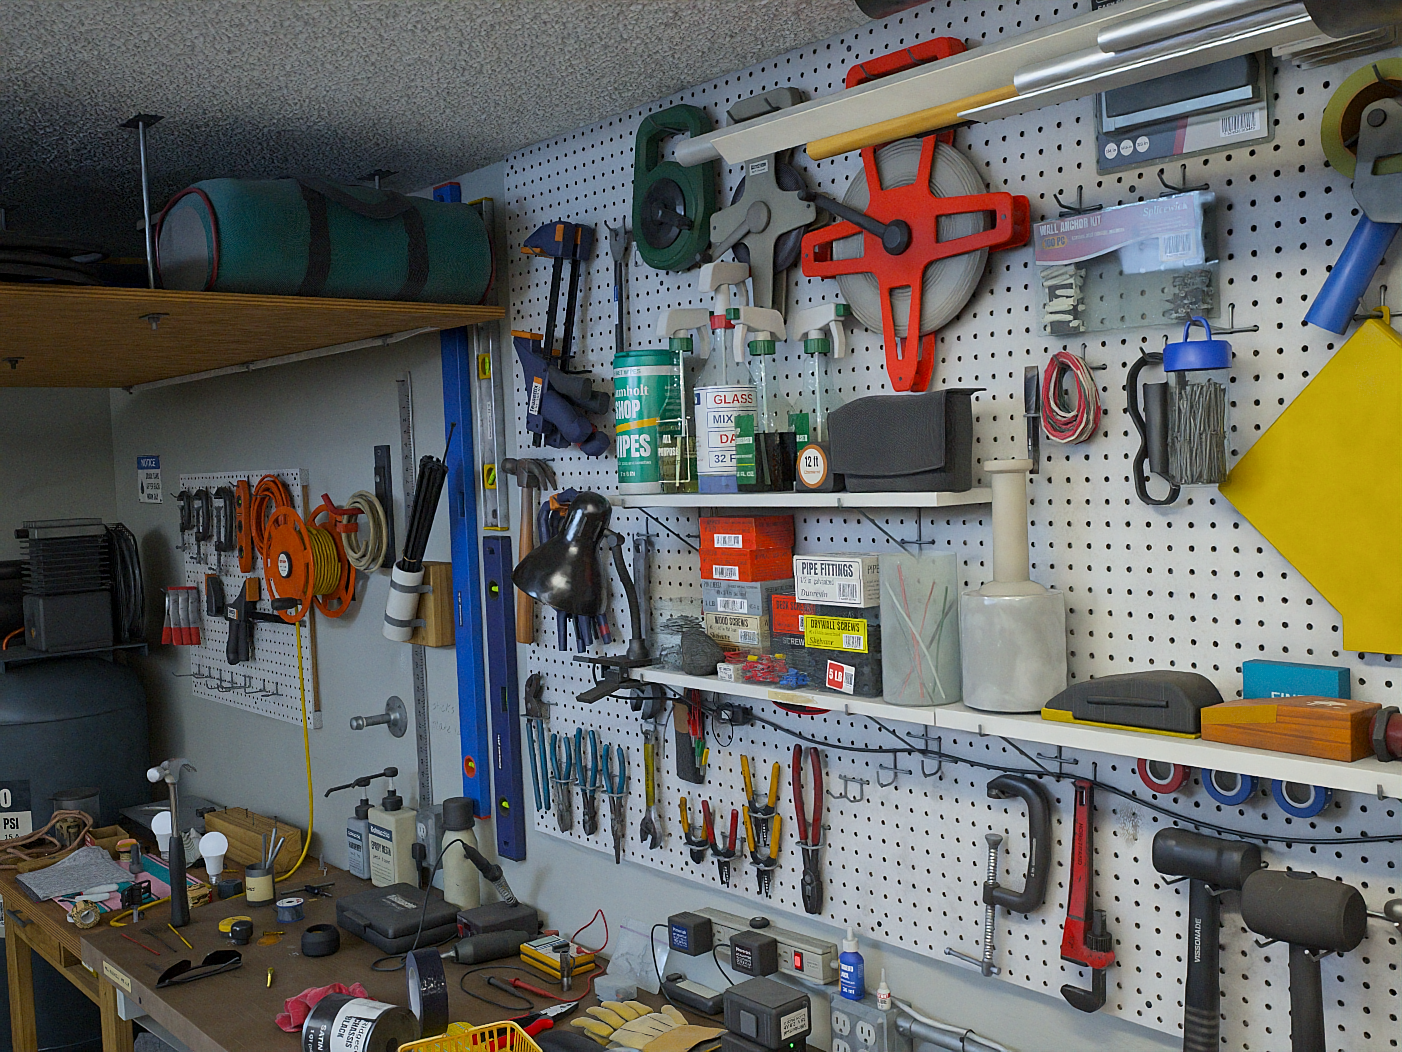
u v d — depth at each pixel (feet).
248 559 10.965
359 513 9.285
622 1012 6.735
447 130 7.308
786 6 5.513
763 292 6.145
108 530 12.435
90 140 7.210
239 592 11.324
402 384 9.129
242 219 6.591
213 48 5.756
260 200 6.652
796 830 6.419
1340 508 4.292
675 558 6.969
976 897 5.628
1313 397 4.326
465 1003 7.219
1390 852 4.343
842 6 5.533
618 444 6.580
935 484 5.118
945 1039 5.765
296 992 7.468
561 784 7.827
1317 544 4.357
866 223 5.592
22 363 9.330
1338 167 4.125
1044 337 5.200
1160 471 4.768
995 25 5.277
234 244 6.591
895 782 5.926
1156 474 4.880
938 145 5.380
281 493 10.382
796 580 5.730
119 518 13.753
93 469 13.642
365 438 9.620
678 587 6.965
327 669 10.330
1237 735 4.302
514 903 8.227
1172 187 4.671
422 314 7.364
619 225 7.140
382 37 5.718
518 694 8.324
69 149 7.382
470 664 8.565
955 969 5.841
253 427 11.083
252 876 8.973
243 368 10.044
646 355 6.452
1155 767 4.896
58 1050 11.923
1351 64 4.276
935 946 5.814
